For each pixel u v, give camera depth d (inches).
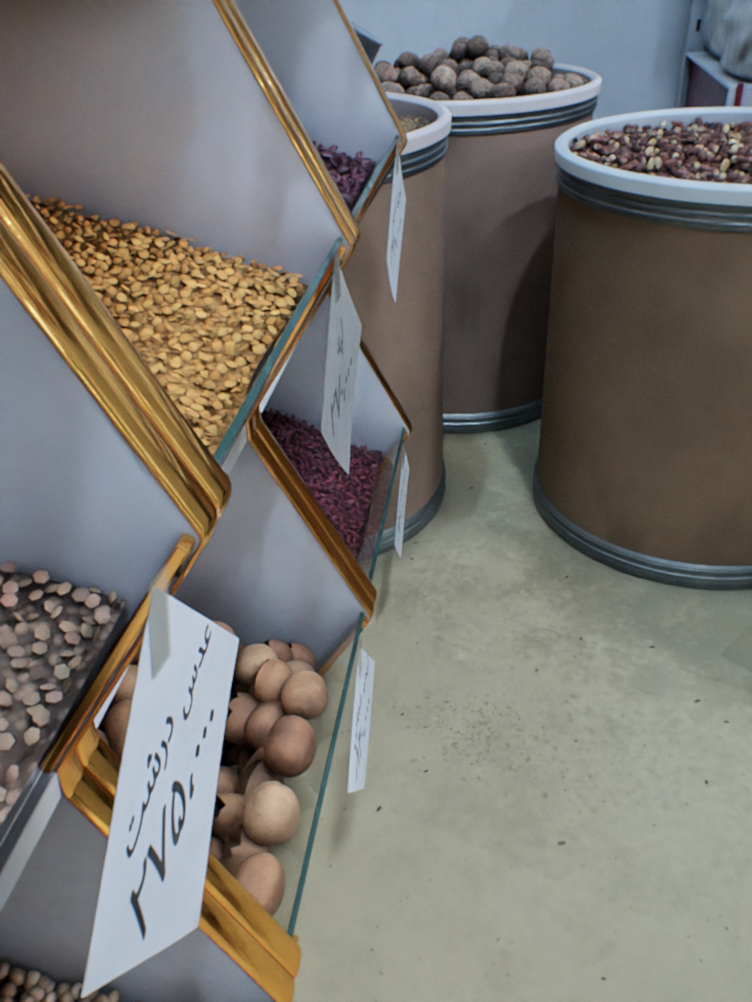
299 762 22.44
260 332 18.12
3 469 10.72
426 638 39.16
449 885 29.05
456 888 28.95
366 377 35.53
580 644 38.42
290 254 20.91
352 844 30.51
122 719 23.07
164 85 19.21
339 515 33.10
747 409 36.04
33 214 10.05
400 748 33.98
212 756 12.52
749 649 37.72
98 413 10.07
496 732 34.45
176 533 10.89
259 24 28.96
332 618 27.15
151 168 20.25
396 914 28.28
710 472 37.94
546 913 28.09
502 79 46.73
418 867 29.66
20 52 19.26
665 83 60.24
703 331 34.83
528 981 26.31
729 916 27.75
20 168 20.70
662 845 29.96
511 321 51.18
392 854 30.11
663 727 34.31
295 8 28.55
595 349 38.51
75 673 10.53
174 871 11.08
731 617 39.47
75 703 12.96
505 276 49.53
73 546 11.25
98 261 19.44
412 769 33.11
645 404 37.68
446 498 48.61
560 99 45.31
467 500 48.37
